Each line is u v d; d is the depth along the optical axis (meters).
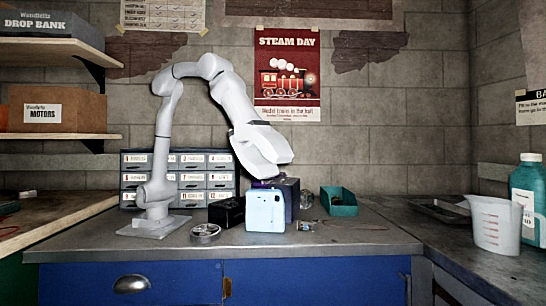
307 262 0.593
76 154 0.975
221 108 1.048
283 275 0.589
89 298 0.565
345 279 0.597
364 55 1.086
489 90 1.011
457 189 1.094
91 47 0.831
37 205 0.772
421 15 1.104
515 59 0.909
